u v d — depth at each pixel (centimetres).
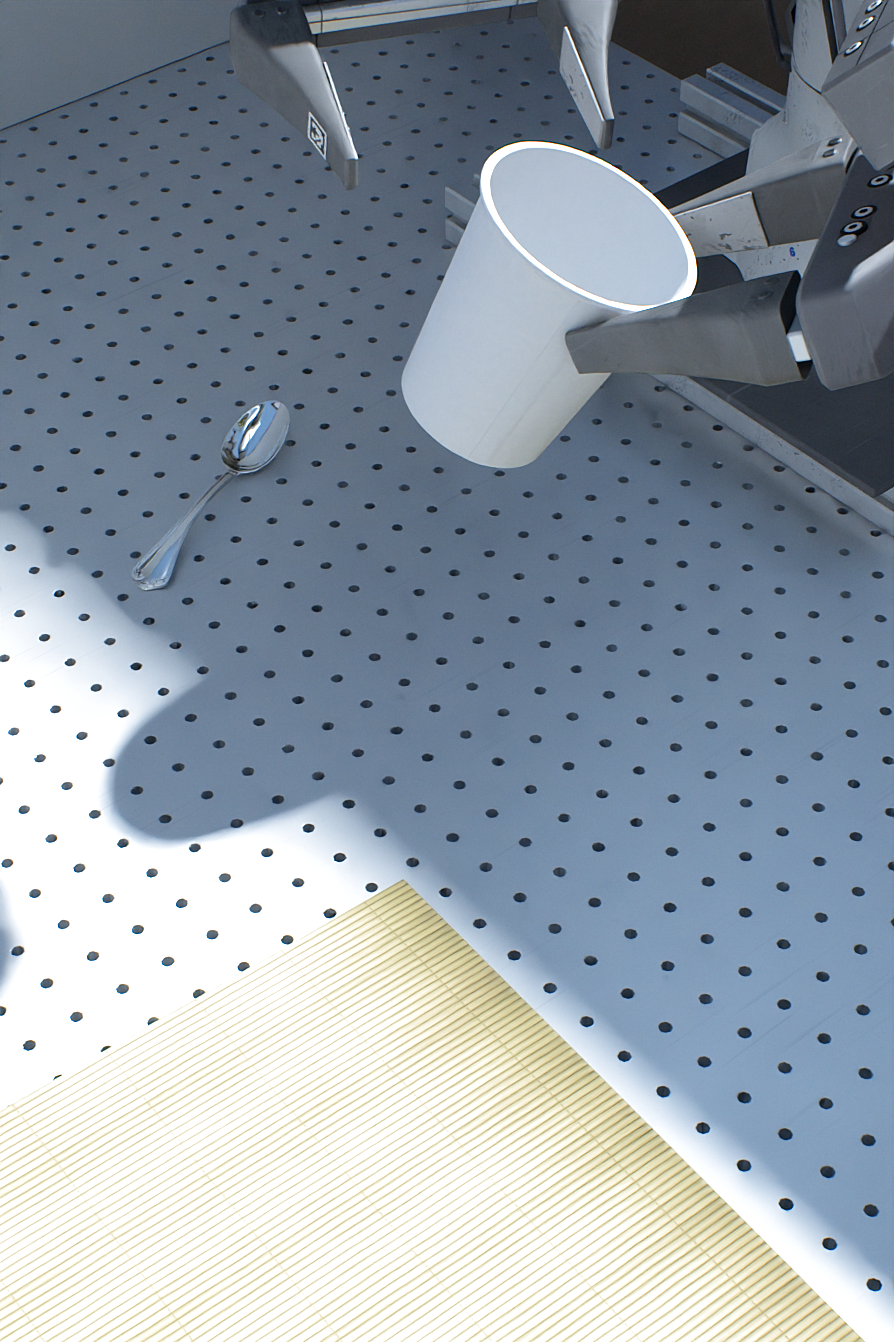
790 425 128.4
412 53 168.4
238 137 160.5
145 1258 95.4
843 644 122.3
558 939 107.9
